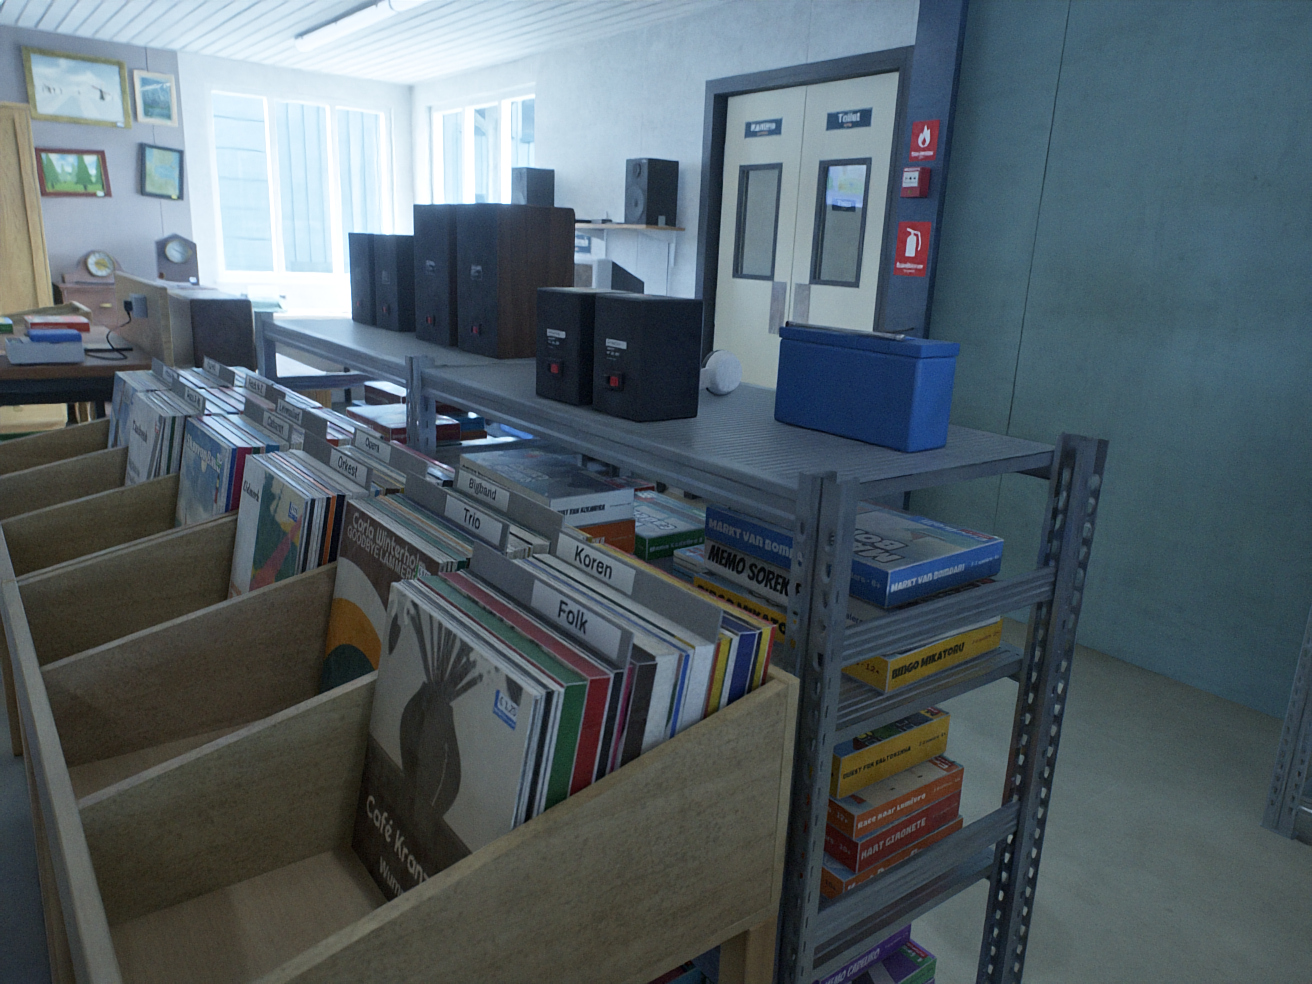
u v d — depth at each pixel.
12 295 5.713
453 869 0.763
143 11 5.292
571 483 1.544
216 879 0.996
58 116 6.103
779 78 4.264
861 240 4.072
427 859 0.924
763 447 1.185
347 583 1.319
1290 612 2.874
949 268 3.680
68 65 6.076
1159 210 3.039
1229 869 2.189
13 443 2.290
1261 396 2.867
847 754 1.281
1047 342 3.391
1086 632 3.402
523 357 1.966
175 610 1.574
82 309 4.562
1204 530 3.041
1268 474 2.877
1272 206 2.789
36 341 3.191
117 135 6.327
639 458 1.217
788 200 4.392
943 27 3.405
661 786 0.869
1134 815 2.381
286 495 1.401
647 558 1.642
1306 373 2.768
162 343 3.397
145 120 6.385
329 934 0.942
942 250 3.696
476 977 0.787
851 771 1.292
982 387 3.624
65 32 6.011
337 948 0.703
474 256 1.960
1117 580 3.288
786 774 0.977
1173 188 2.998
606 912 0.863
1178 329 3.033
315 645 1.369
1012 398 3.532
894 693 1.203
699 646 0.895
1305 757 2.270
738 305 4.747
